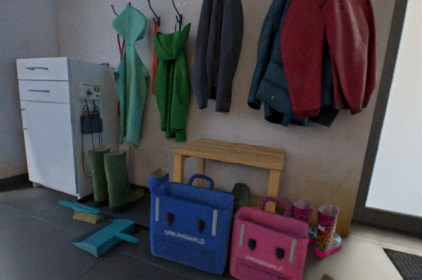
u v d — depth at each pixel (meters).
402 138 1.087
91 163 1.136
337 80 0.773
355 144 0.991
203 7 1.053
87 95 1.177
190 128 1.289
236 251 0.737
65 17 1.509
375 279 0.799
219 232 0.729
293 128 1.080
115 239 0.905
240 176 1.224
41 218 1.054
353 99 0.786
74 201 1.249
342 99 0.817
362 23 0.789
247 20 1.073
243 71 1.123
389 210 1.154
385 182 1.146
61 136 1.186
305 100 0.829
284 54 0.825
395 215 1.139
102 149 1.233
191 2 1.161
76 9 1.461
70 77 1.106
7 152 1.356
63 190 1.354
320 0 0.785
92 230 0.984
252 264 0.714
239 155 0.883
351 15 0.756
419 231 1.110
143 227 1.043
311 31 0.802
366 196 1.178
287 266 0.666
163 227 0.798
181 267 0.804
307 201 0.974
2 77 1.284
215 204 0.886
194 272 0.784
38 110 1.223
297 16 0.810
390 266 0.873
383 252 0.961
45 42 1.489
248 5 1.060
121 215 1.131
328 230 0.870
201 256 0.758
